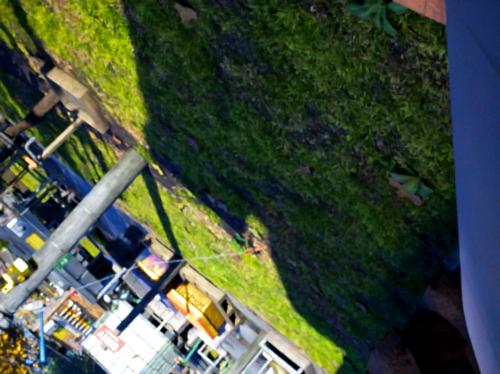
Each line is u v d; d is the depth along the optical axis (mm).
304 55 1771
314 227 2792
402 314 2874
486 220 85
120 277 10711
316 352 5010
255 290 4864
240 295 5490
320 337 4571
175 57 2431
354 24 1497
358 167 2082
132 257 6877
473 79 79
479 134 81
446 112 1515
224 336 6902
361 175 2120
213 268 5484
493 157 76
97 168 5684
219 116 2614
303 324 4655
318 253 3076
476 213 90
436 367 1245
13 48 4328
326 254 3027
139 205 5610
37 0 3112
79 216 3940
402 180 1880
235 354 10409
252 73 2095
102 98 3691
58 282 9988
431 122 1599
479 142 81
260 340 6159
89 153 5443
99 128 4017
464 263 106
